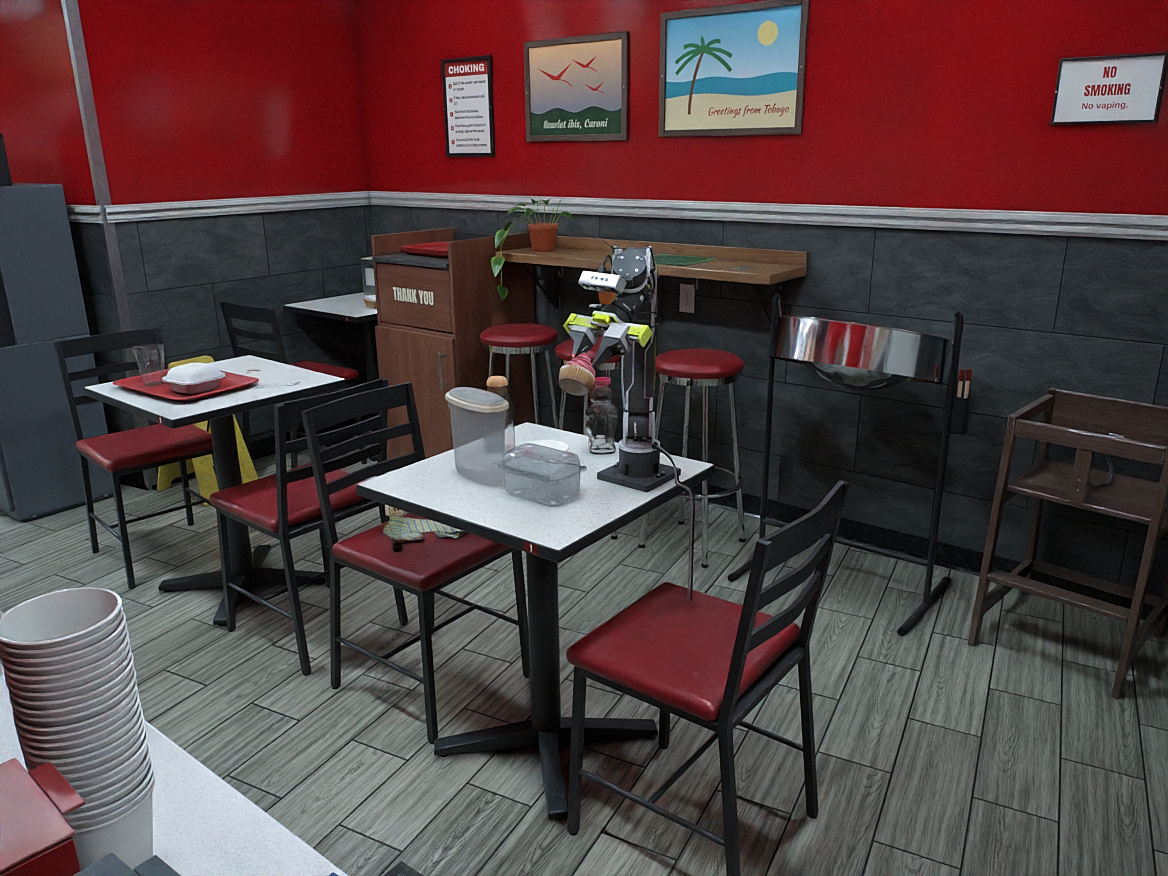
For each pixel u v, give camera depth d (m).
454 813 2.085
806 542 1.640
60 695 0.638
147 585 3.203
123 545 3.134
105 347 3.360
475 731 2.307
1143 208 2.627
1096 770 2.202
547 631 2.183
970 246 2.952
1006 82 2.768
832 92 3.108
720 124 3.392
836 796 2.125
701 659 1.826
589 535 1.768
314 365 4.366
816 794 2.049
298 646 2.625
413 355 4.019
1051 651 2.718
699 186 3.523
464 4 4.037
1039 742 2.307
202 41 3.922
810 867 1.917
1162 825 2.023
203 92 3.967
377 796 2.143
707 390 3.149
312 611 3.008
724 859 1.941
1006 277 2.907
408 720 2.427
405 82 4.391
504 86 4.010
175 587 3.139
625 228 3.792
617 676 1.800
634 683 1.776
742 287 3.515
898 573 3.223
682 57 3.421
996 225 2.870
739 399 3.651
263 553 3.351
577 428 4.249
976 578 3.180
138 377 2.967
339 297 4.642
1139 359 2.730
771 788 2.154
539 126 3.933
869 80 3.021
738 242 3.477
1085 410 2.739
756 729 2.093
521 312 4.146
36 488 3.778
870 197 3.116
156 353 4.019
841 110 3.104
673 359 3.209
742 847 1.974
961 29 2.809
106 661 0.654
